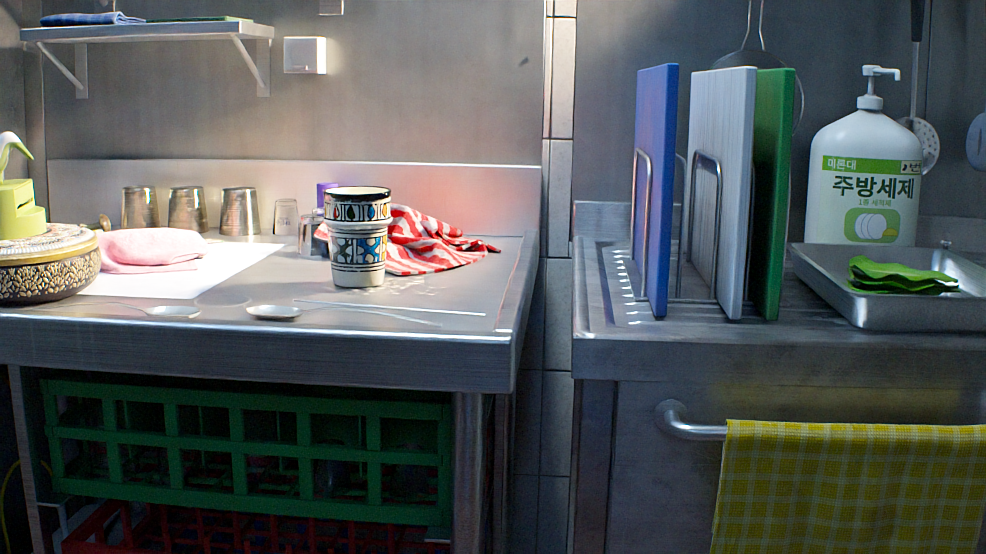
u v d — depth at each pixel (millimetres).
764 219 1035
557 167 1540
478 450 957
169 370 914
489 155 1545
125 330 910
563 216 1556
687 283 1196
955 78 1451
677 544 981
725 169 1066
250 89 1555
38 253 993
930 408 926
